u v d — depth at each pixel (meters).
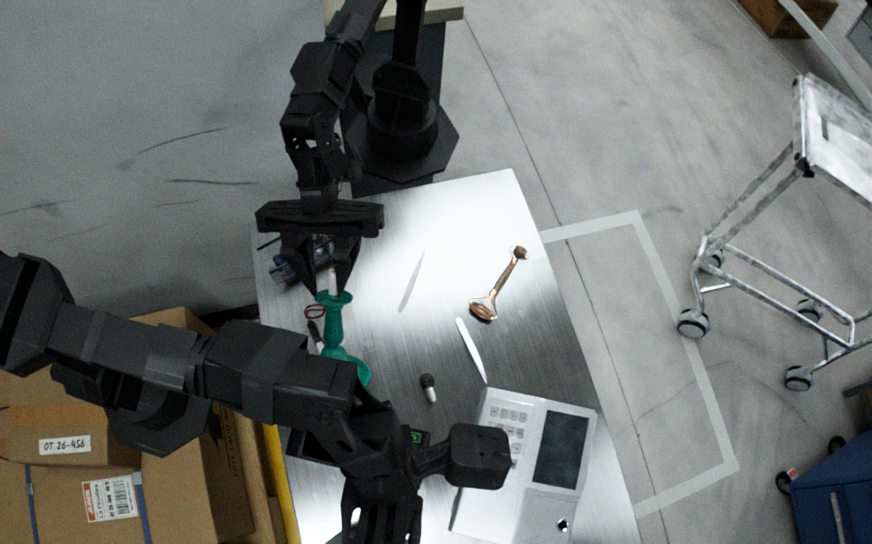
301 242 0.587
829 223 1.849
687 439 1.470
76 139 0.726
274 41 0.691
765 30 2.407
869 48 1.696
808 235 1.816
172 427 0.702
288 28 0.677
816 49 2.422
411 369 0.764
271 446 1.448
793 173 0.969
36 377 0.925
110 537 0.922
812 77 0.941
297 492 0.681
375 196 0.891
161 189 0.921
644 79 2.141
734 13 2.470
